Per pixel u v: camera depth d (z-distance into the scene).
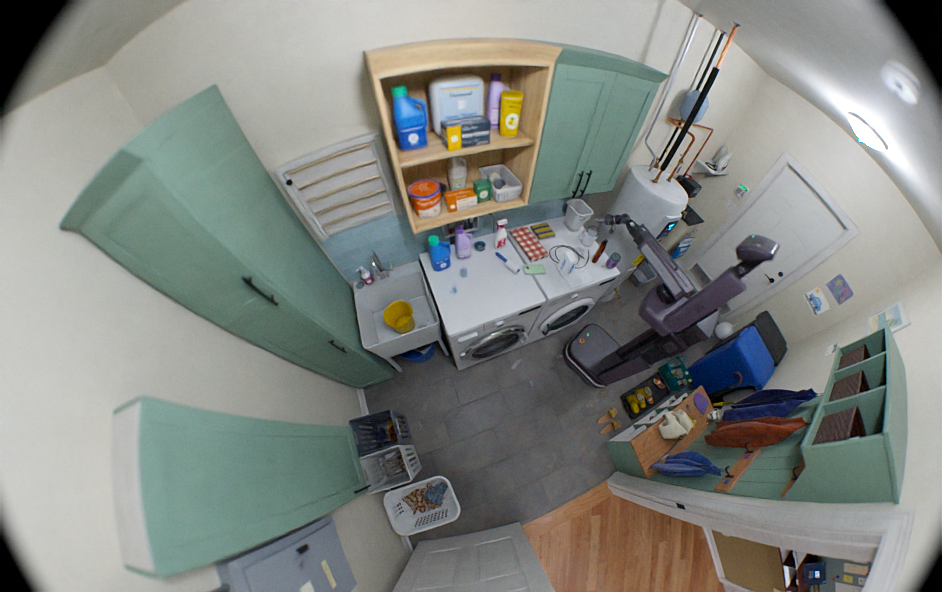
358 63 0.625
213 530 0.297
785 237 1.440
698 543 1.416
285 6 0.313
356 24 0.486
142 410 0.253
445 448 1.997
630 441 1.583
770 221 1.554
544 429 2.068
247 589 0.310
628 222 1.287
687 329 1.021
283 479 0.641
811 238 1.150
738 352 1.510
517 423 2.096
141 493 0.175
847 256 0.787
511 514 1.739
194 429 0.387
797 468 0.492
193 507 0.281
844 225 0.751
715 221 2.186
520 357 2.376
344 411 1.718
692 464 1.136
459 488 1.843
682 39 0.675
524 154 1.085
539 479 1.872
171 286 0.481
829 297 1.058
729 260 2.237
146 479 0.199
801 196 1.112
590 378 2.092
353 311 1.647
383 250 1.620
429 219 1.224
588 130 0.960
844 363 0.479
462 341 1.518
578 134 0.972
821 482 0.298
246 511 0.427
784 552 0.529
